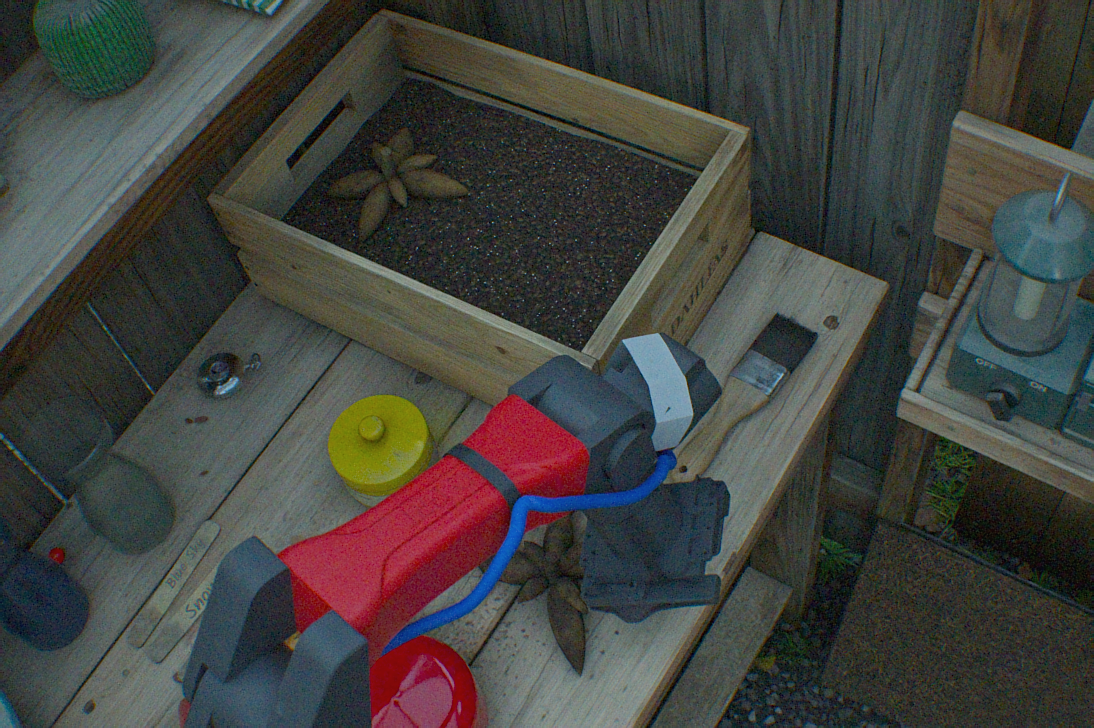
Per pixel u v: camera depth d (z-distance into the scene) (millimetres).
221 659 612
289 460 1071
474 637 957
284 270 1096
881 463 1540
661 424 768
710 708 1594
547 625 955
